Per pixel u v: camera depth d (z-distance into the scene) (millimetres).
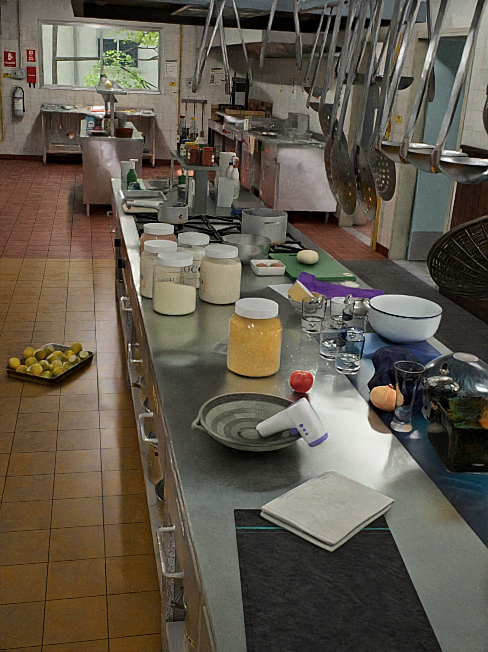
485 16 5419
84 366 4255
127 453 3335
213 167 4086
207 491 1442
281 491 1457
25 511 2865
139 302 2560
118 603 2407
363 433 1714
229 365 2017
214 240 3491
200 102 12862
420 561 1270
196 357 2104
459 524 1383
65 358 4205
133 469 3207
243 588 1172
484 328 5330
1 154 12496
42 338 4642
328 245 7634
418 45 6523
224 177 5263
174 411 1767
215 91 12866
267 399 1745
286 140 8605
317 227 8498
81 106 12211
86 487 3051
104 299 5475
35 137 12520
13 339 4598
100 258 6607
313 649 1056
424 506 1435
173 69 12596
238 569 1222
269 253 3347
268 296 2713
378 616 1128
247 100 11497
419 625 1115
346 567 1236
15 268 6138
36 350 4317
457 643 1089
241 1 2733
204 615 1161
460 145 5752
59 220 8061
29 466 3182
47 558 2604
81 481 3092
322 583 1194
